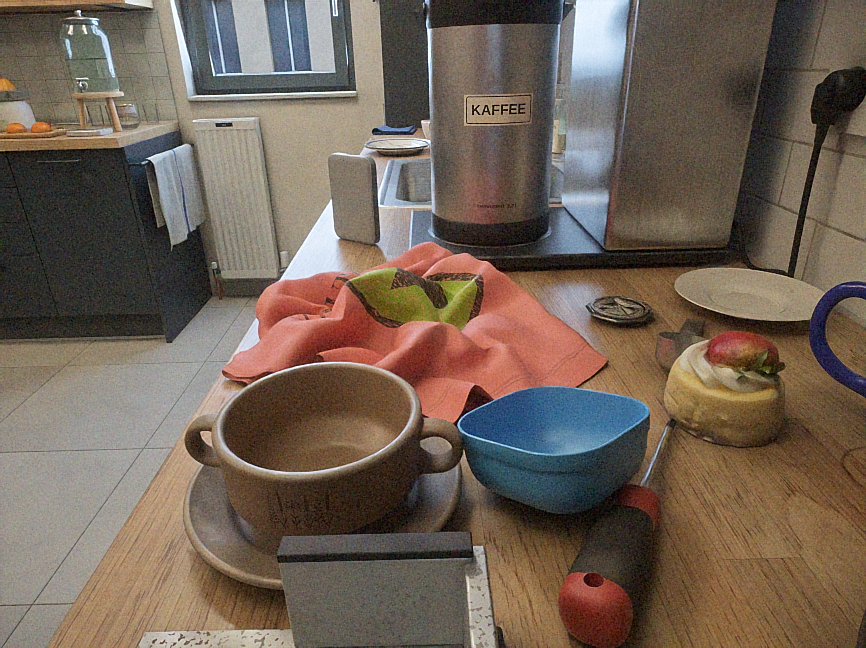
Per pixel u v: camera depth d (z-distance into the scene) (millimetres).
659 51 616
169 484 374
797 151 655
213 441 306
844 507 340
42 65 2653
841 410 430
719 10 600
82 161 2282
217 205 2848
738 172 671
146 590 299
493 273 604
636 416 350
